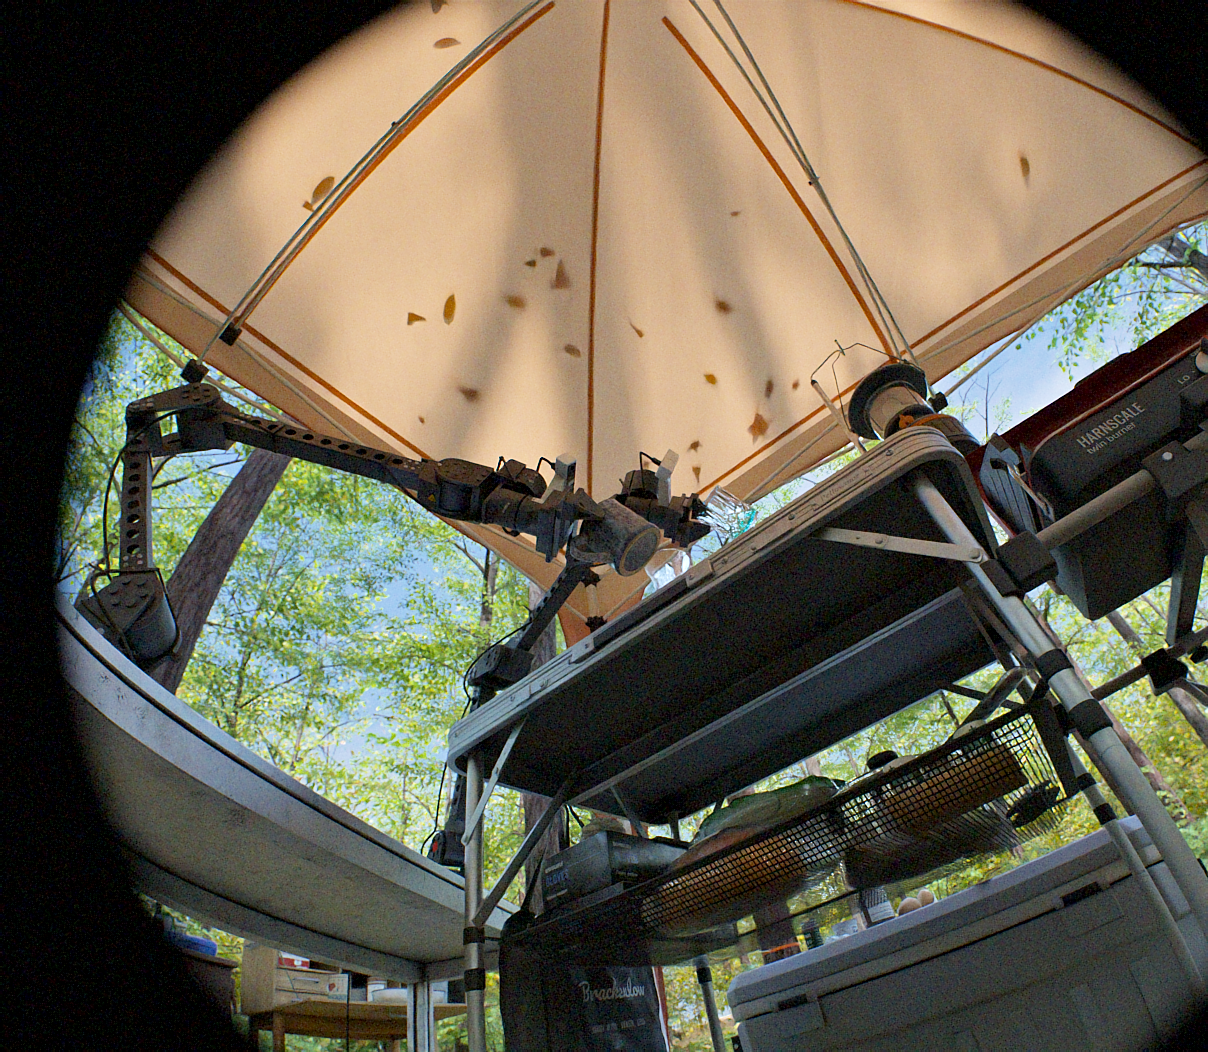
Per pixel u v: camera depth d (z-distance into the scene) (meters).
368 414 1.736
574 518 0.819
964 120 1.629
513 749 0.878
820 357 2.004
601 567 2.458
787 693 0.942
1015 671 0.495
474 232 1.630
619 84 1.704
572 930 0.604
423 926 0.911
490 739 0.816
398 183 1.473
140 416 0.659
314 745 24.403
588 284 1.952
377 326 1.609
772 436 2.166
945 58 1.569
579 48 1.617
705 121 1.706
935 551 0.527
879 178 1.720
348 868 0.584
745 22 1.587
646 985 0.837
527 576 2.042
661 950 0.679
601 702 0.836
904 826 0.498
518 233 1.709
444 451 1.908
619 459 2.203
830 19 1.561
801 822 0.515
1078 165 1.671
